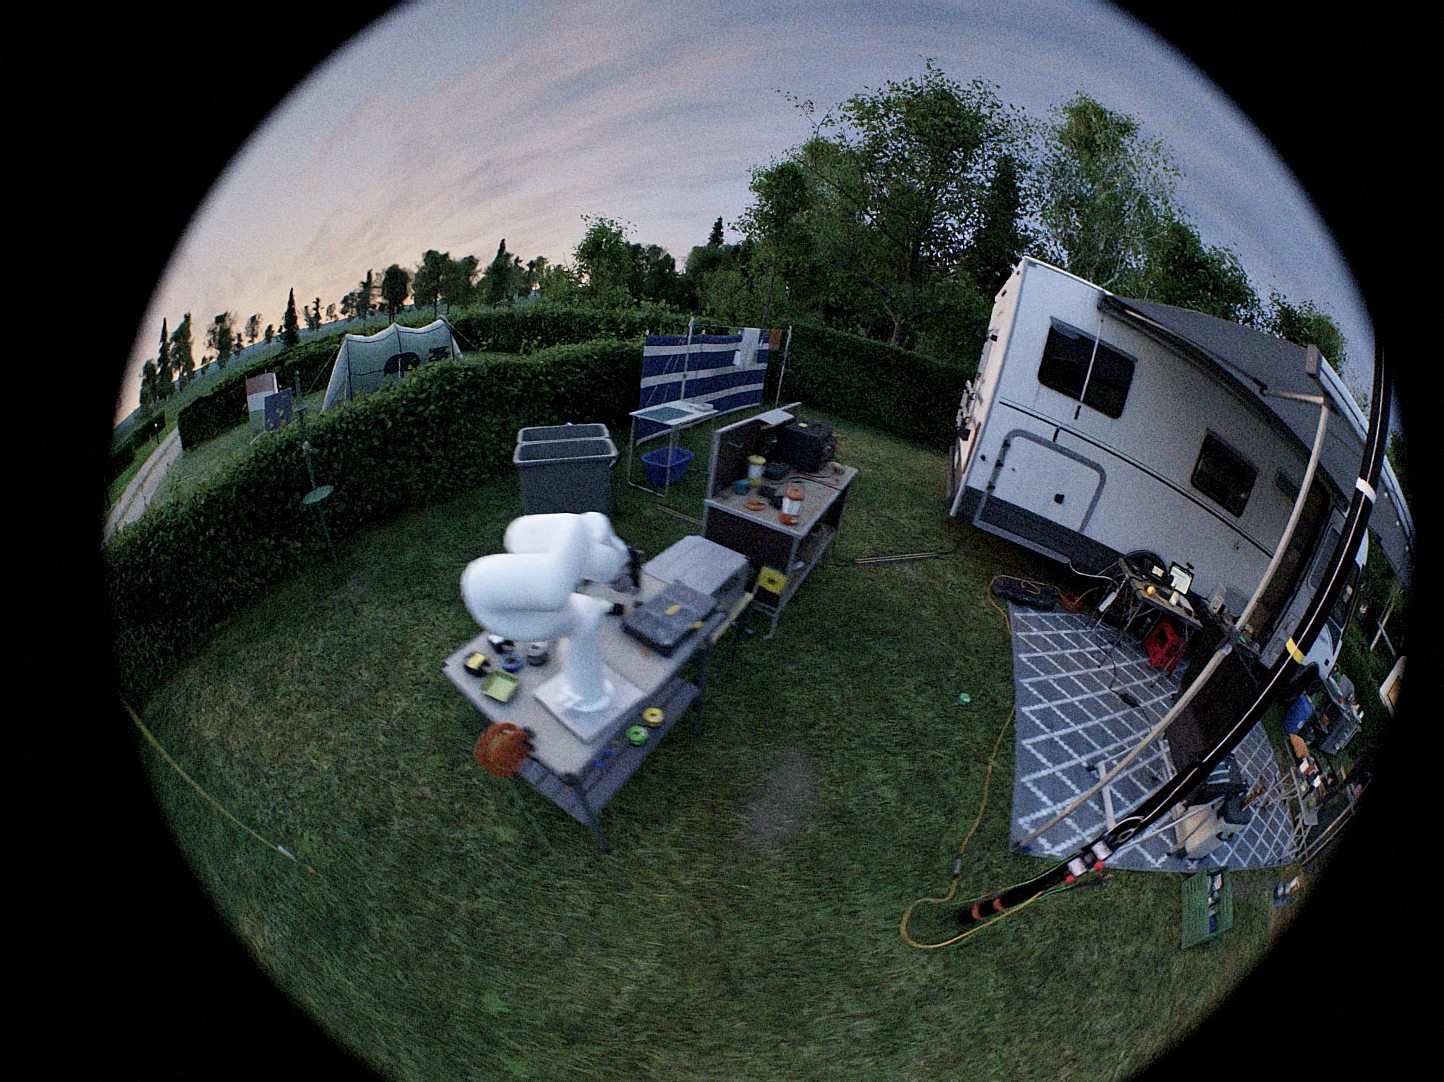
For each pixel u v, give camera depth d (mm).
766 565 1865
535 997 603
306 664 1291
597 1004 654
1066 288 2105
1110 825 1244
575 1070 382
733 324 37836
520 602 528
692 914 1040
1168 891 819
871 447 6014
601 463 1953
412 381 2186
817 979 853
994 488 3018
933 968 856
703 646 1590
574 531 611
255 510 1223
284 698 1057
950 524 4153
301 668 1246
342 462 1821
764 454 2434
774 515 1969
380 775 1068
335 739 1081
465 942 680
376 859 762
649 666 1121
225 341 33863
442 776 1210
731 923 1022
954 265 7734
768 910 1091
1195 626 1896
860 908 1111
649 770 1531
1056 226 5927
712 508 2009
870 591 2854
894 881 1211
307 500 1405
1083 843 1251
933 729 1907
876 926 1038
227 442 3245
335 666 1379
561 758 820
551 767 793
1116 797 1456
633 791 1432
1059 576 3619
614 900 1026
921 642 2474
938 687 2173
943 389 6226
